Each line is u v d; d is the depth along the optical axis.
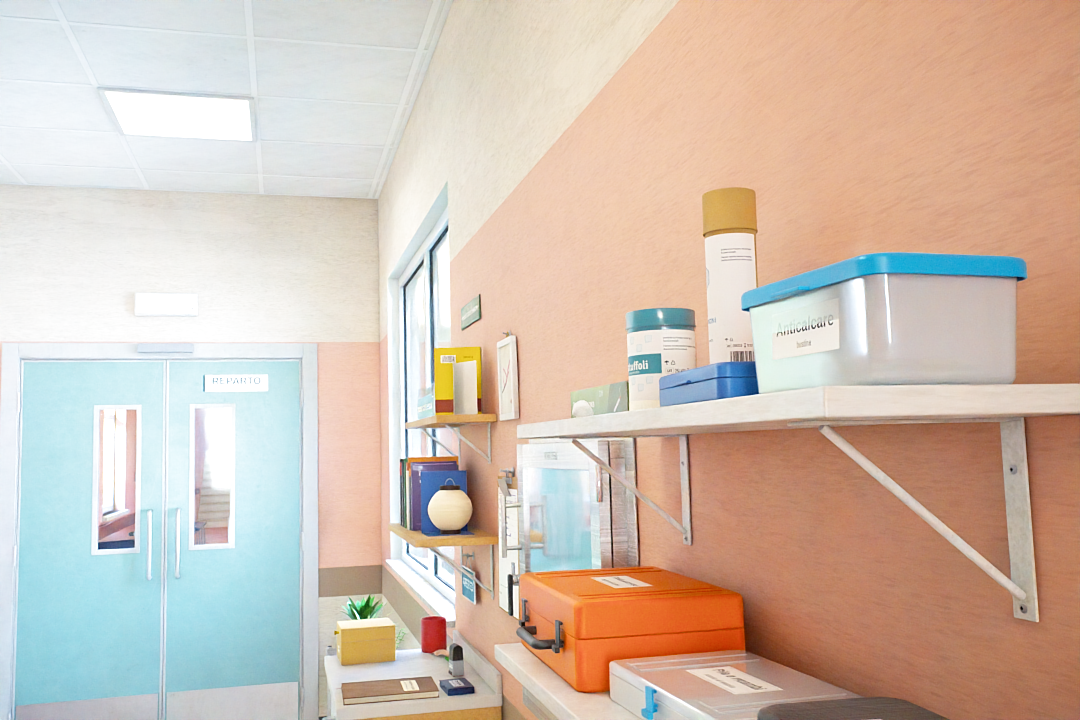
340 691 2.670
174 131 4.539
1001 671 0.805
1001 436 0.796
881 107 0.962
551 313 2.126
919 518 0.906
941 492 0.876
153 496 5.404
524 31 2.355
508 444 2.530
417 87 4.084
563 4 2.032
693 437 1.397
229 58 3.753
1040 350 0.763
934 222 0.884
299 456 5.608
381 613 5.634
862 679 0.995
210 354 5.529
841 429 1.030
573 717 1.044
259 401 5.583
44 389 5.323
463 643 3.054
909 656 0.921
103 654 5.273
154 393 5.454
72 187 5.450
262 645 5.468
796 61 1.119
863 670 0.994
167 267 5.530
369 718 2.506
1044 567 0.760
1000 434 0.804
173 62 3.781
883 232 0.958
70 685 5.222
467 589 2.970
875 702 0.834
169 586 5.381
